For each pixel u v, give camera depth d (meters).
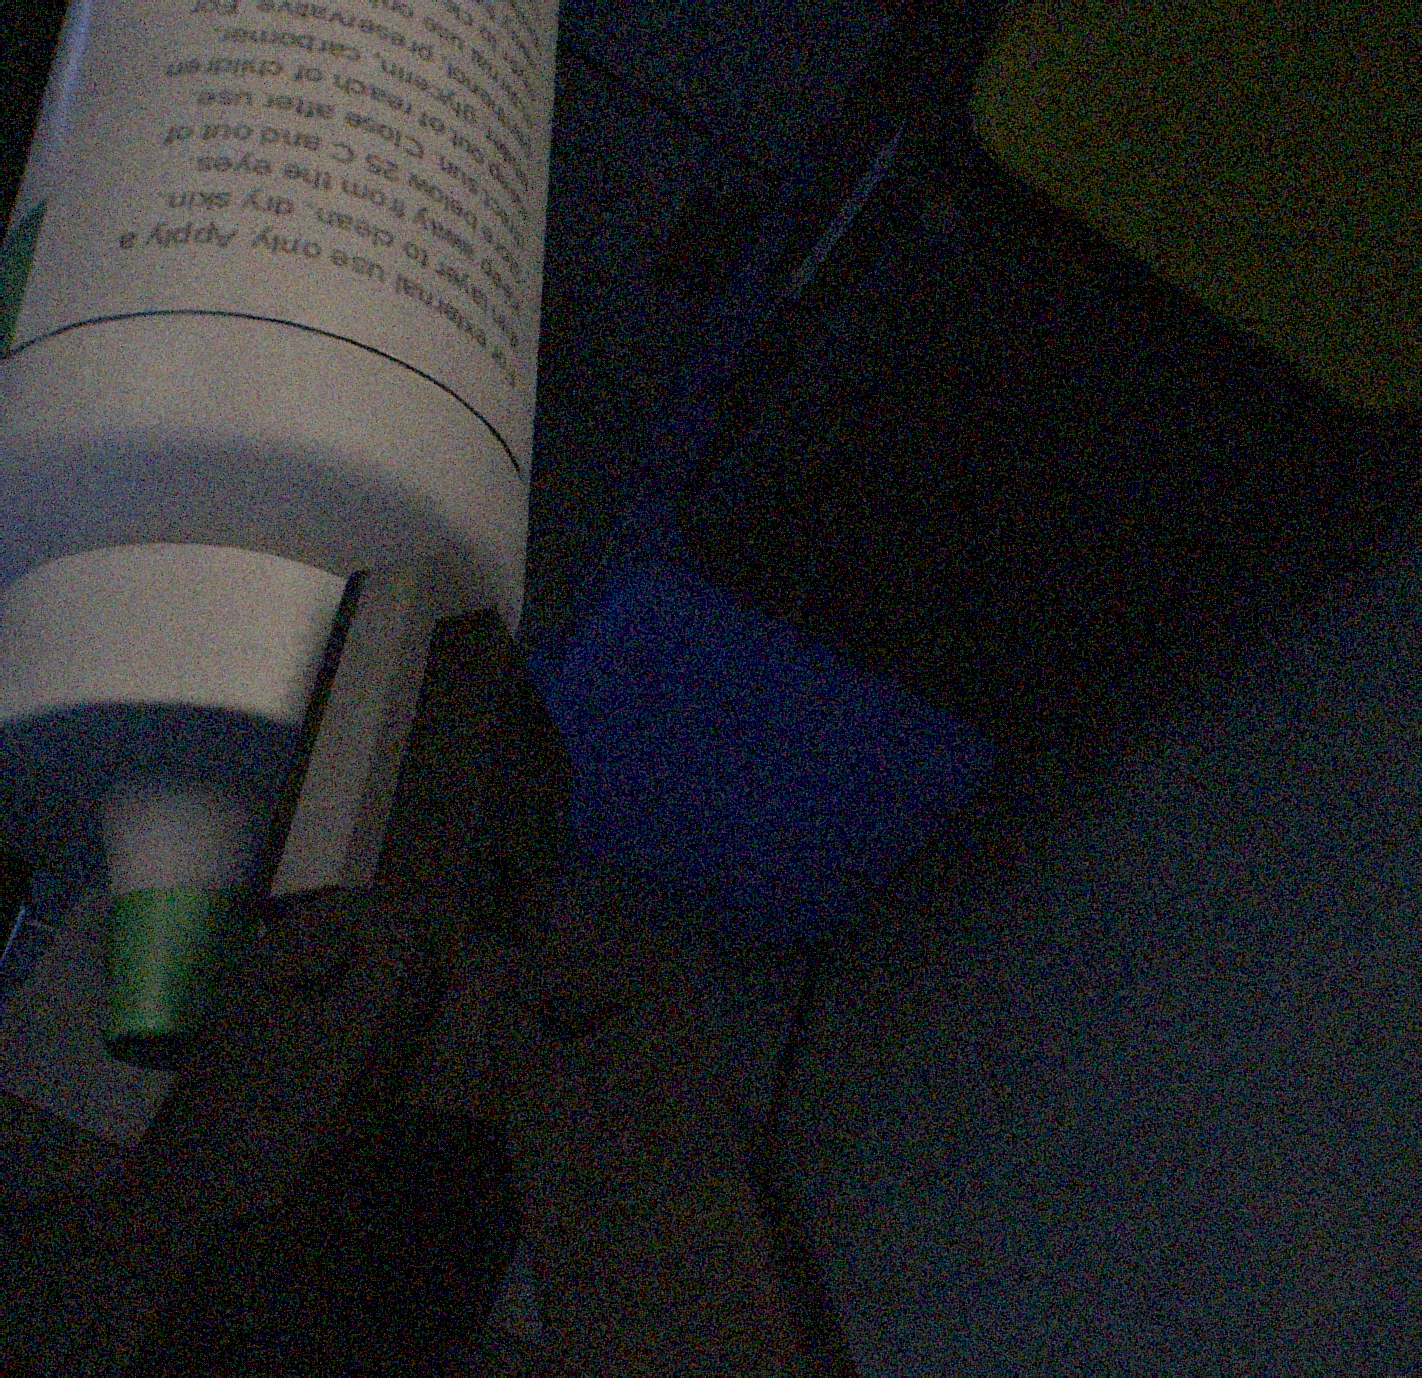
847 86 1.453
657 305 1.652
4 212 1.430
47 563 0.155
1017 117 0.835
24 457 0.149
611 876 1.490
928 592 1.050
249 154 0.161
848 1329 1.151
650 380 1.716
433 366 0.160
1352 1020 0.841
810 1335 0.092
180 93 0.166
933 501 1.001
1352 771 0.951
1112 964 1.082
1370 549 1.056
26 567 0.156
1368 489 1.096
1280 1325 0.777
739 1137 0.097
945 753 1.153
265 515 0.151
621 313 1.669
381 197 0.164
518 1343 1.246
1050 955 1.164
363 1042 0.108
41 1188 1.175
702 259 1.555
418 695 0.139
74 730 0.144
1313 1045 0.859
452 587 0.150
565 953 0.108
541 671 1.222
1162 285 0.926
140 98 0.167
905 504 1.007
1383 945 0.849
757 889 1.294
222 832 0.150
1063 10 0.797
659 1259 0.091
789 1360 0.085
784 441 1.003
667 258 1.563
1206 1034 0.948
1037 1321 0.954
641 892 1.495
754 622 1.127
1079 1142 1.010
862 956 1.477
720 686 1.152
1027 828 1.304
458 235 0.170
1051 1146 1.036
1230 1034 0.928
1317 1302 0.764
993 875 1.316
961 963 1.287
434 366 0.160
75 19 0.182
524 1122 0.100
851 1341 1.139
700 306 1.641
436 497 0.156
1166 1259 0.878
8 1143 1.163
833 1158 1.316
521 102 0.188
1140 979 1.042
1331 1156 0.805
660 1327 0.088
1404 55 0.764
